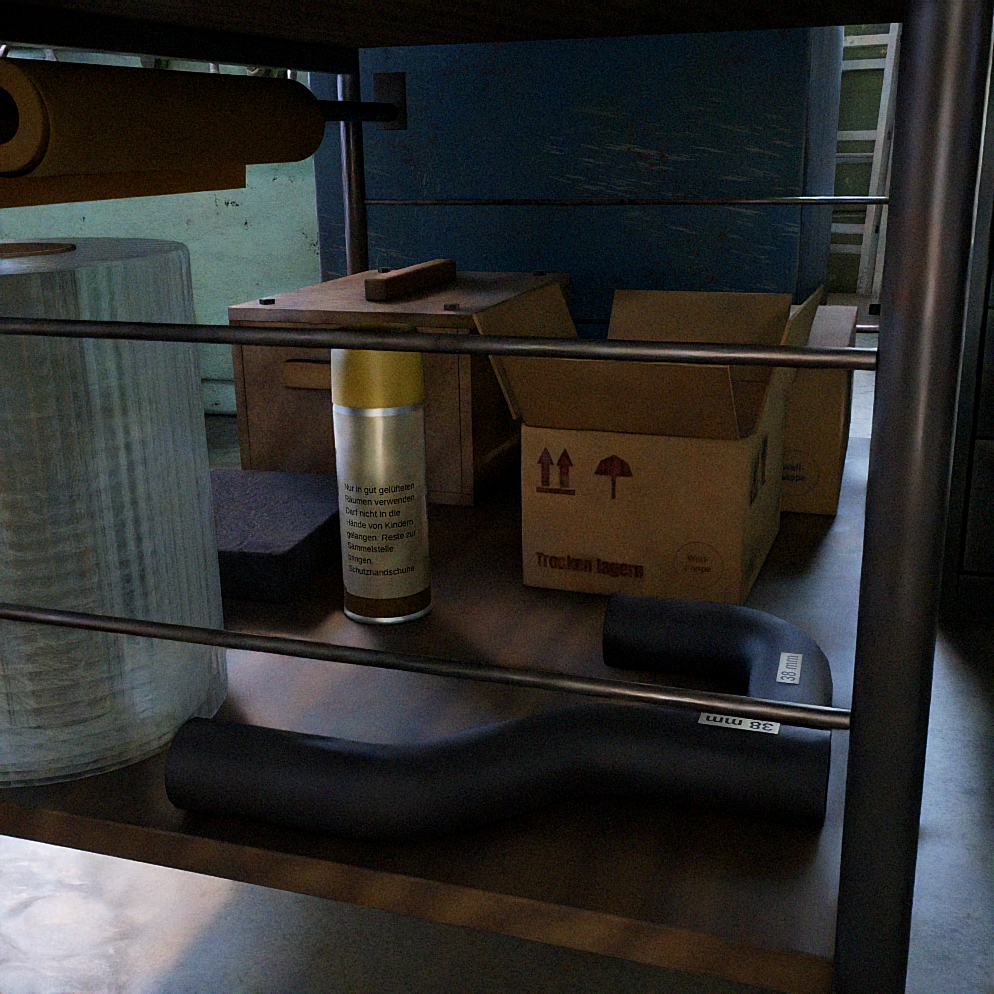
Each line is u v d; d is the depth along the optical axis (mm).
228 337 503
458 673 512
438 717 733
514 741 610
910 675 440
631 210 1517
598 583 918
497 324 925
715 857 587
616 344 451
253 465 1213
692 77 1450
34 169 840
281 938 913
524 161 1543
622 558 906
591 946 552
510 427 1233
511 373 848
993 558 1433
